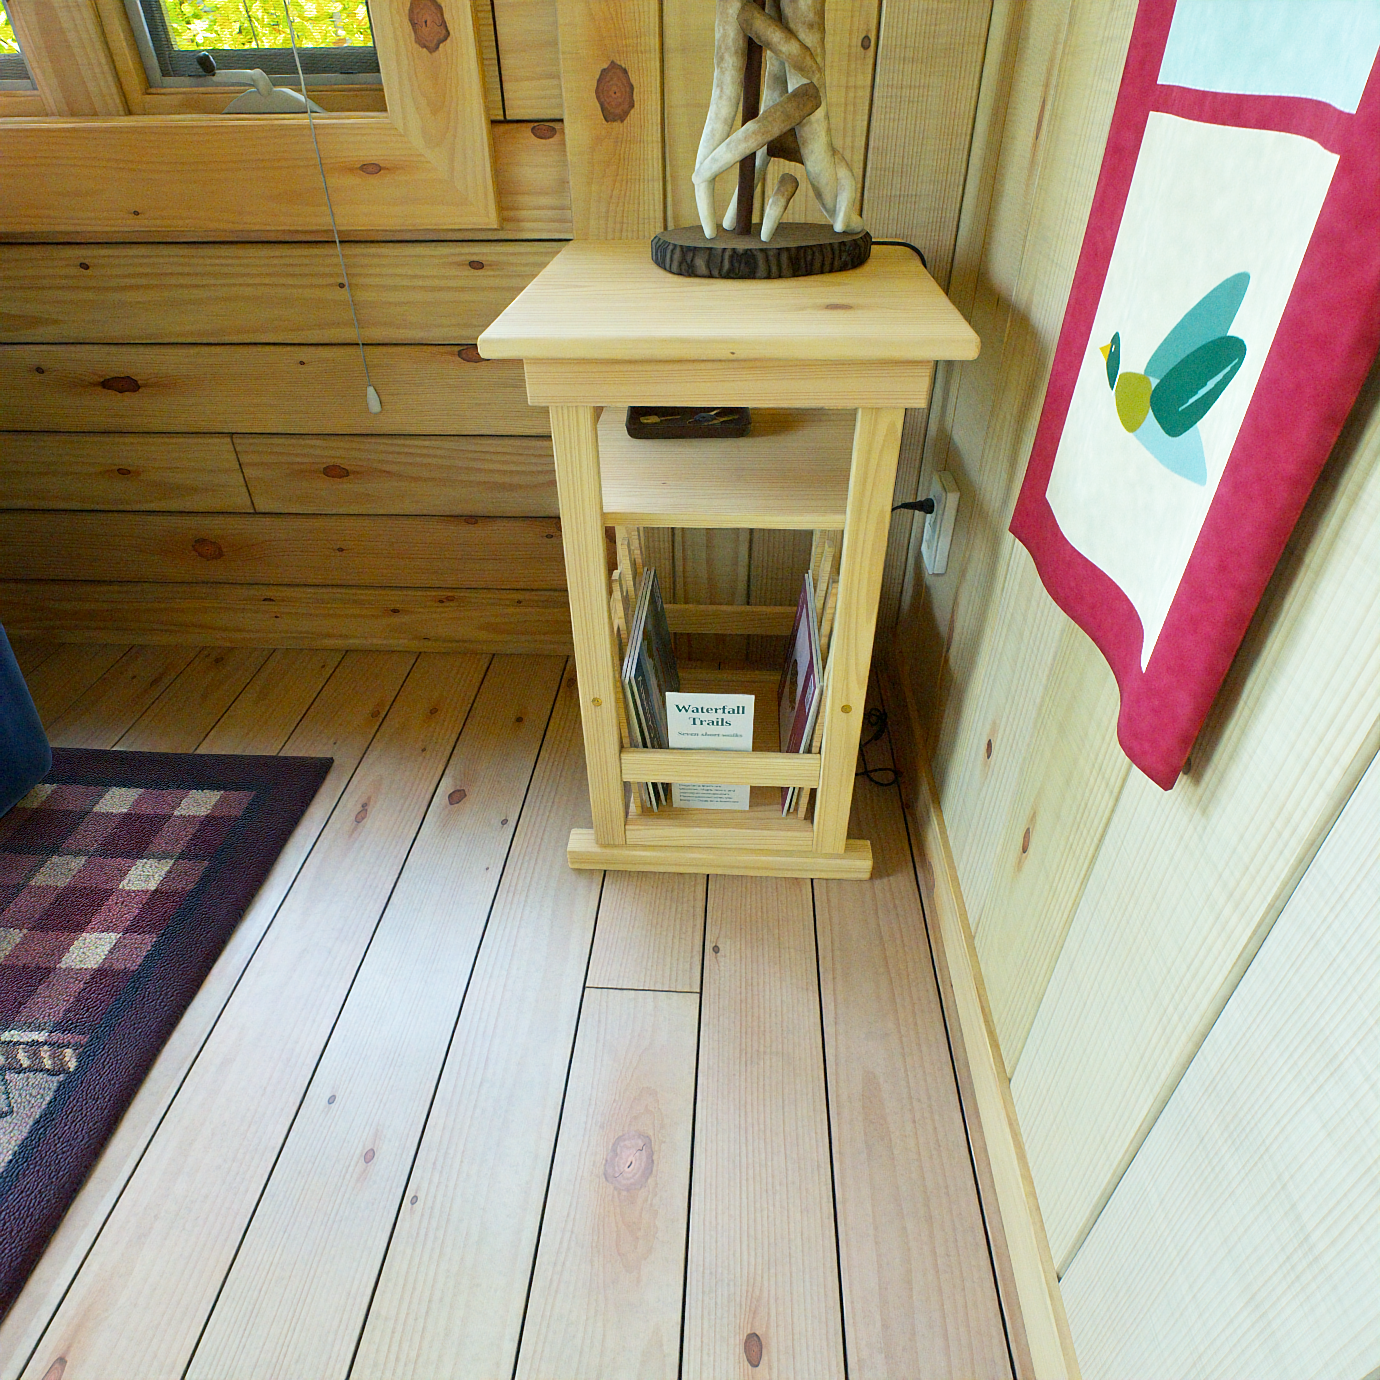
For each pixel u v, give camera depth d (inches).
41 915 42.74
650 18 39.62
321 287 48.62
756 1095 35.24
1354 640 14.91
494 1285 29.94
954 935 39.03
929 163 42.19
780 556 55.22
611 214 44.43
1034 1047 29.84
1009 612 33.92
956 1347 28.30
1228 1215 18.15
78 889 44.05
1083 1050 25.74
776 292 32.59
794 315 29.73
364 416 52.87
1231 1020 18.23
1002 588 35.05
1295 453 15.26
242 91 46.32
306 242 47.70
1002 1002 33.45
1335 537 15.45
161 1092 35.74
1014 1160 30.22
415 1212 31.87
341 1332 28.91
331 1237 31.24
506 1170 33.02
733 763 40.81
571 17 39.80
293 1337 28.82
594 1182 32.62
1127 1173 22.73
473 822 48.04
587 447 32.10
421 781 50.83
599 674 38.19
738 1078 35.83
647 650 44.53
